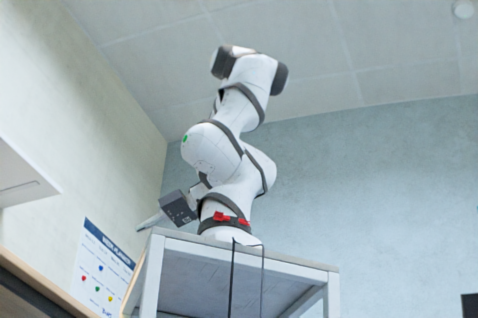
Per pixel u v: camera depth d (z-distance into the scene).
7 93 2.219
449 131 2.923
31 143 2.371
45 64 2.468
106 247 2.890
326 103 3.209
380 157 3.026
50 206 2.486
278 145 3.312
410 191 2.883
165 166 3.581
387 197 2.921
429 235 2.755
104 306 2.834
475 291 2.563
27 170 1.941
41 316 1.655
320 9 2.565
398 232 2.825
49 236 2.469
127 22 2.723
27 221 2.332
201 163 1.333
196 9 2.630
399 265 2.760
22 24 2.300
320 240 2.975
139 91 3.222
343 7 2.535
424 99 3.060
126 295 1.304
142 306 1.000
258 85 1.376
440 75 2.870
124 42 2.858
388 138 3.052
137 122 3.291
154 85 3.170
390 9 2.501
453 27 2.534
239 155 1.345
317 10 2.574
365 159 3.056
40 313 1.634
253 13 2.632
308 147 3.227
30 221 2.350
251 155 1.364
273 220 3.128
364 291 2.781
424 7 2.450
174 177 3.516
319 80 3.040
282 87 1.507
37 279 1.427
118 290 2.968
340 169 3.092
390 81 2.976
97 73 2.897
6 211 2.209
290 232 3.060
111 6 2.620
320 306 2.840
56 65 2.551
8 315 1.667
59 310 1.568
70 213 2.627
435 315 2.600
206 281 1.223
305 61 2.915
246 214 1.306
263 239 3.107
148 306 1.002
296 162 3.218
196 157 1.321
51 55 2.512
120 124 3.105
